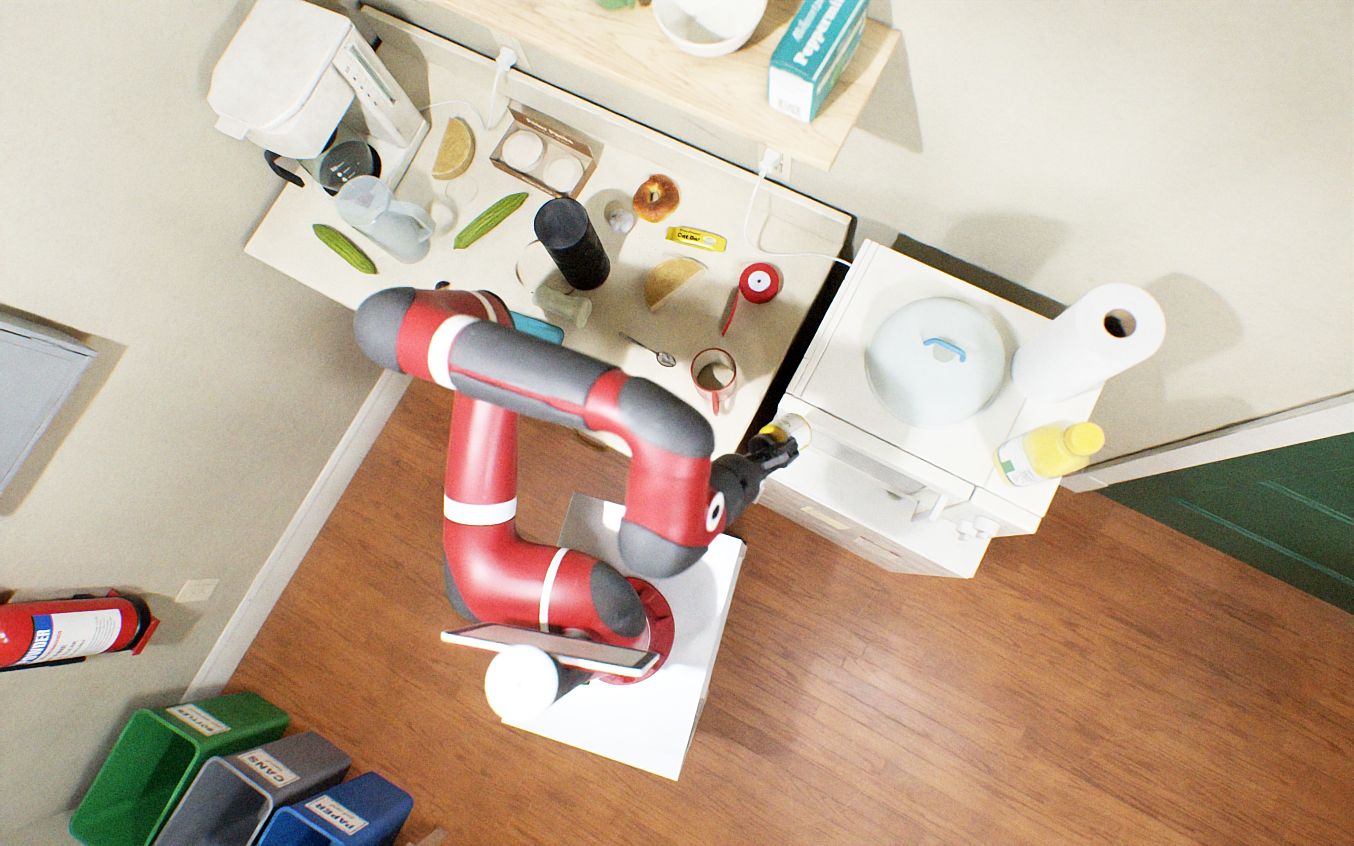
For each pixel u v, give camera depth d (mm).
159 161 1312
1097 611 2048
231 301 1599
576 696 1343
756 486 873
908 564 1604
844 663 2079
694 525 719
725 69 874
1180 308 1096
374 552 2270
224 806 1951
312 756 2029
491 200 1474
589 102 1434
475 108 1515
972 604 2081
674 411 681
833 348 1141
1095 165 912
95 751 1868
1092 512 2104
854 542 1766
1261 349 1089
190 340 1549
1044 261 1160
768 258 1395
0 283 1171
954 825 1969
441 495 2288
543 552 1047
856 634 2093
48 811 1816
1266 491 1536
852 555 2139
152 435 1574
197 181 1396
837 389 1127
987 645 2055
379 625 2221
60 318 1282
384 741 2149
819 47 782
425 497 2291
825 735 2045
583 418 704
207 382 1643
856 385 1126
